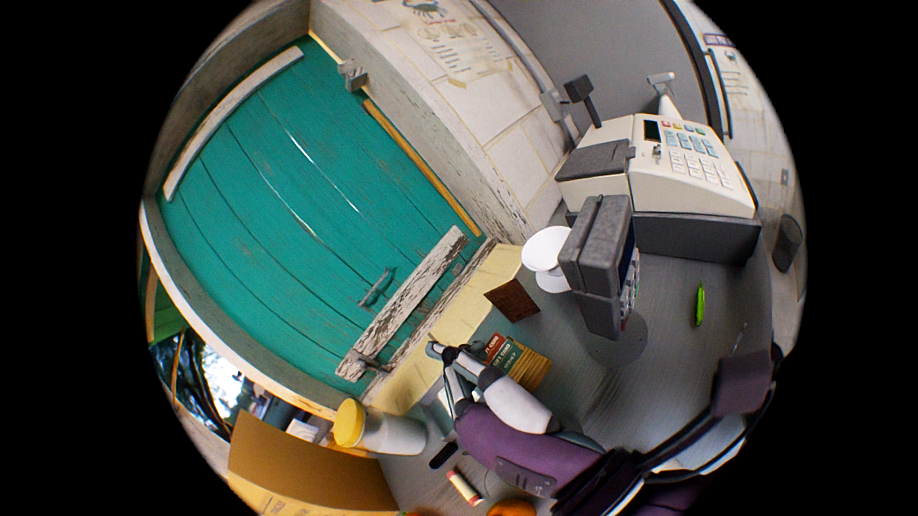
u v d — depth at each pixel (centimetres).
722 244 14.0
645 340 20.4
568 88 30.3
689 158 16.1
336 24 17.5
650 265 27.5
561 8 25.5
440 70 32.3
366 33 20.7
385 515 13.1
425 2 23.8
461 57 34.0
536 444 7.0
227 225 22.6
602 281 11.6
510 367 29.7
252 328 27.8
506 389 10.4
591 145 33.1
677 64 17.3
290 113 27.4
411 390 42.5
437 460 23.4
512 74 43.9
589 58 37.7
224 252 22.6
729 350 8.8
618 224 11.5
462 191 54.1
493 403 10.0
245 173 23.8
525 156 49.4
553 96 47.7
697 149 15.9
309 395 31.3
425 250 54.8
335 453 22.0
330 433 37.1
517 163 47.9
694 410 8.6
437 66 31.7
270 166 27.9
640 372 18.3
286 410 145.2
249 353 23.5
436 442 27.9
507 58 42.5
